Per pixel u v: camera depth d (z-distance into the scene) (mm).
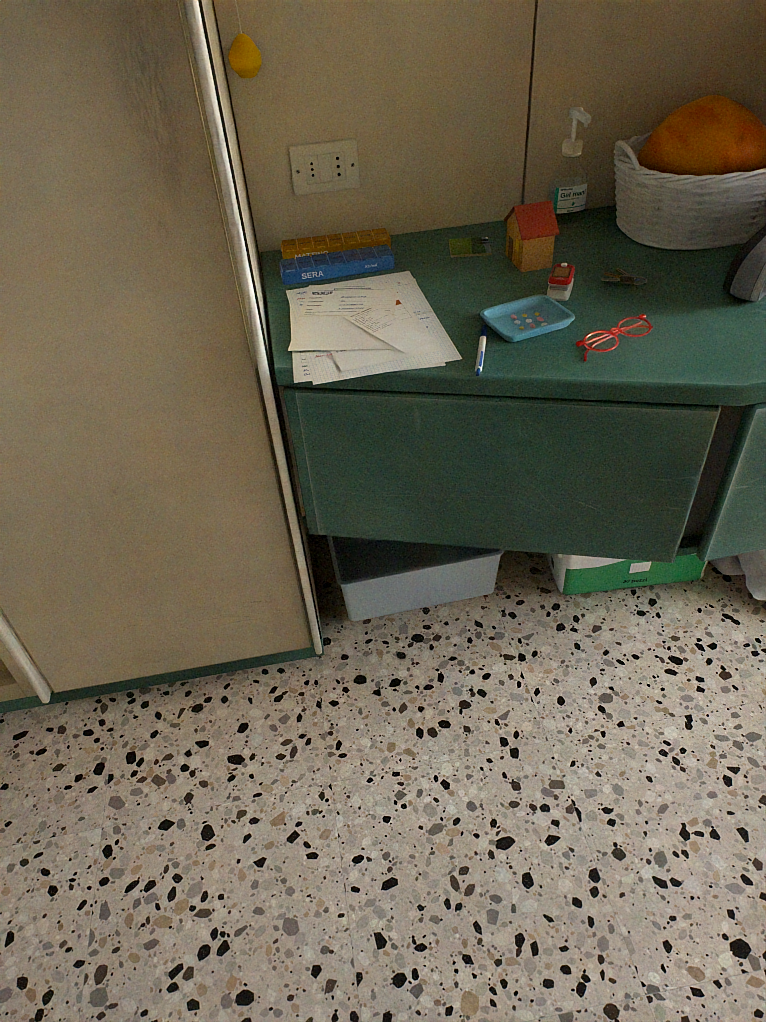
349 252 1242
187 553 1242
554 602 1566
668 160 1156
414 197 1319
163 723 1408
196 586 1298
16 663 1318
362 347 1045
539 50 1198
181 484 1144
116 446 1078
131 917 1154
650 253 1222
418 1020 1030
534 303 1106
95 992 1081
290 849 1215
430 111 1230
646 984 1044
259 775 1316
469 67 1196
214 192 869
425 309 1125
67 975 1100
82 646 1351
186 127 819
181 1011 1056
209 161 845
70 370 987
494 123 1260
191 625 1363
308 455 1125
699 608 1530
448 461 1084
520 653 1475
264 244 1329
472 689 1420
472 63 1193
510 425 1021
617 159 1235
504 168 1312
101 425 1051
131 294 933
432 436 1058
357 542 1729
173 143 827
